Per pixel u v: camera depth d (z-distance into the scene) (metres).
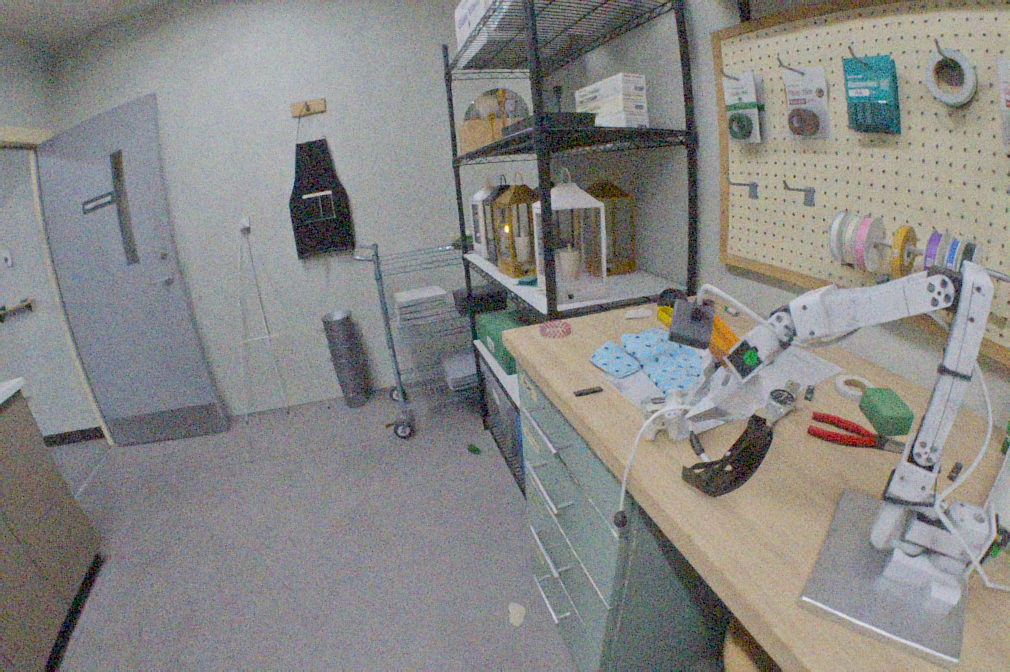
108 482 1.702
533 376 0.743
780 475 0.397
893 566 0.221
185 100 1.746
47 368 1.861
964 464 0.310
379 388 2.686
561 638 1.043
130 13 1.358
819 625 0.223
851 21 0.423
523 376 0.878
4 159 1.316
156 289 1.867
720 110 0.803
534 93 0.786
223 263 2.139
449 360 2.315
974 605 0.161
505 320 1.832
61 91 1.373
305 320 2.404
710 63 0.808
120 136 1.523
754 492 0.383
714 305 0.947
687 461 0.451
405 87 2.127
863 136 0.496
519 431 1.541
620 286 1.153
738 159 0.803
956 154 0.341
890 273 0.515
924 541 0.201
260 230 2.153
